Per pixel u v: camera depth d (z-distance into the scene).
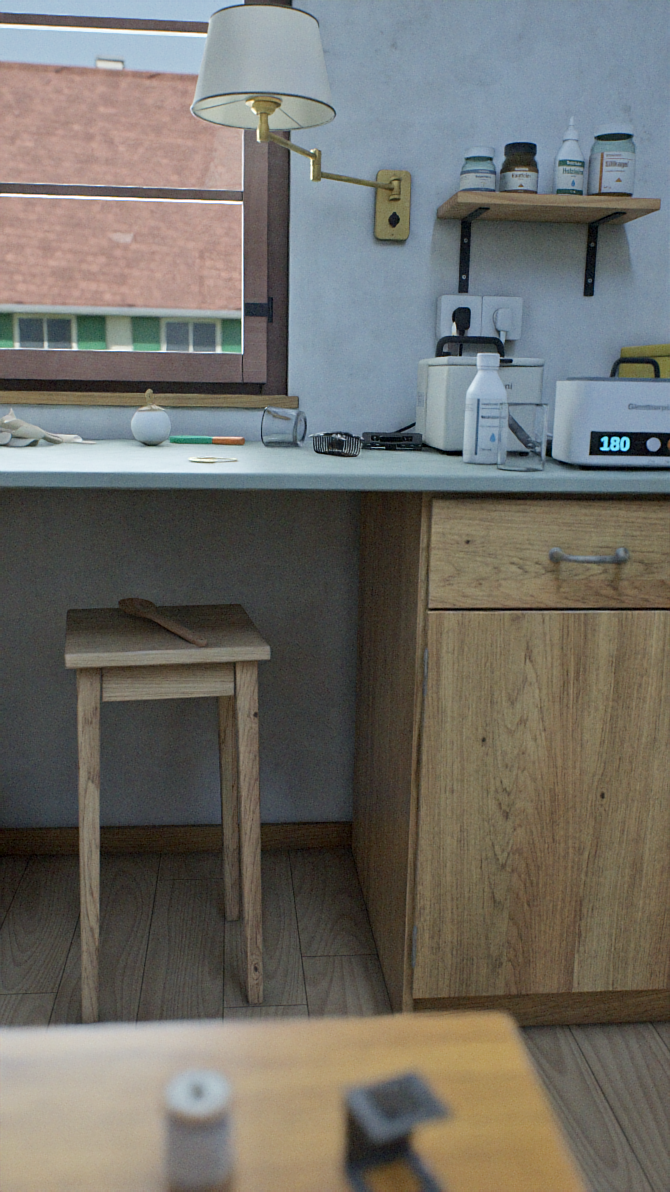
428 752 1.481
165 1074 0.480
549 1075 1.533
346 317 2.038
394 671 1.663
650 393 1.458
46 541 2.078
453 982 1.564
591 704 1.488
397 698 1.633
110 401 2.020
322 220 1.995
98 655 1.508
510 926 1.553
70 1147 0.433
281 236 2.051
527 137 1.996
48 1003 1.687
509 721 1.482
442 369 1.725
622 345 2.098
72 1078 0.476
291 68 1.535
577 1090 1.502
